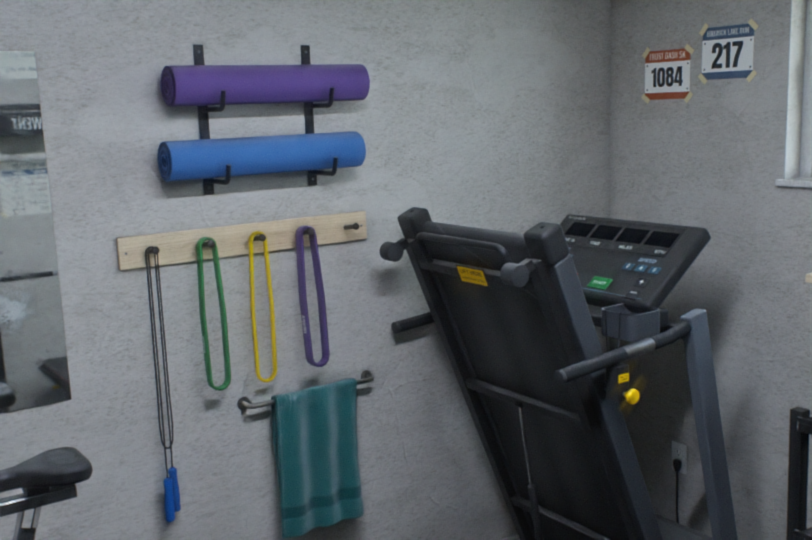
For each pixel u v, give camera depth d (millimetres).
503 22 3320
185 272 2776
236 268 2866
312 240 2938
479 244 2668
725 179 3282
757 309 3246
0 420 2539
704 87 3303
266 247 2851
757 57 3122
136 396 2740
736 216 3265
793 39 3029
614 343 3808
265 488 3017
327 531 3171
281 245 2923
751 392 3310
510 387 3066
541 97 3462
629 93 3578
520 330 2844
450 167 3270
